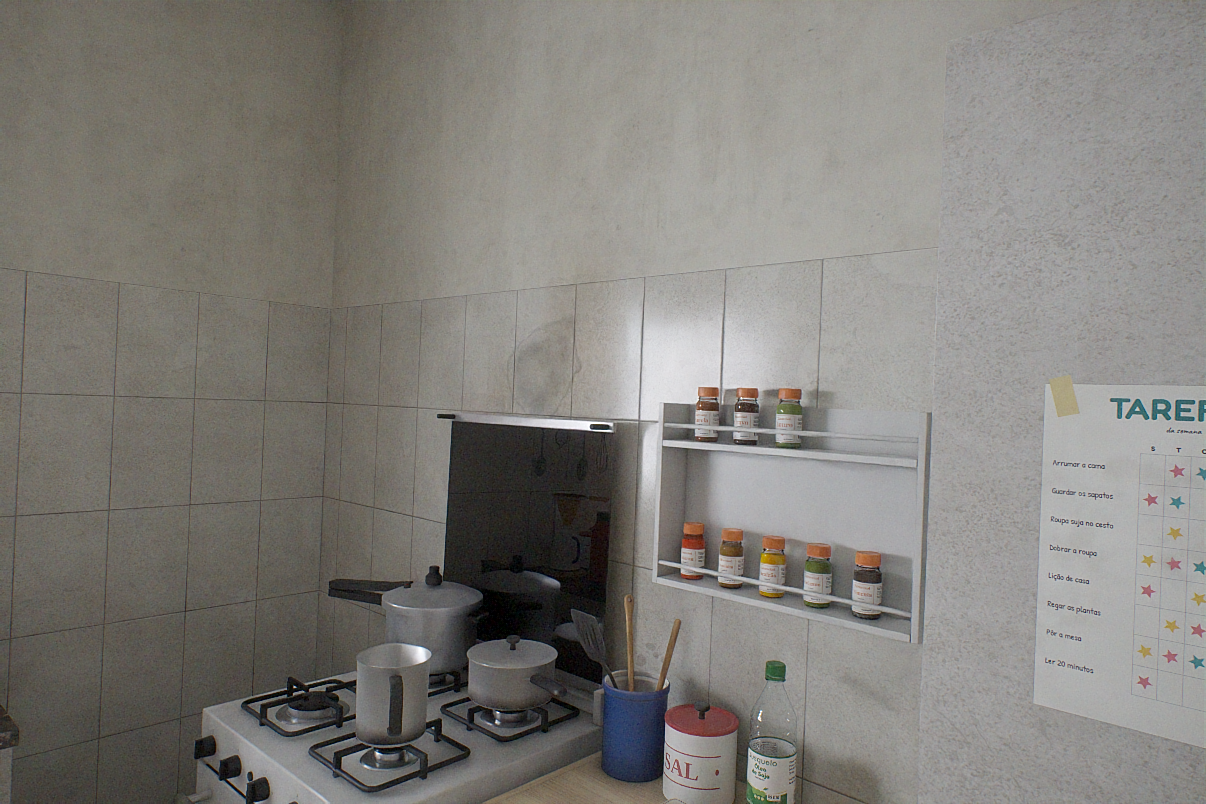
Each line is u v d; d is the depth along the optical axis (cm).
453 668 171.9
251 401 233.1
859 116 132.4
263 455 236.2
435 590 175.8
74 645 201.5
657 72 162.5
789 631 138.1
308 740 145.2
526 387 186.8
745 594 136.3
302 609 246.6
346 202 246.6
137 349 210.4
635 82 166.5
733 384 147.5
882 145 129.5
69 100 197.6
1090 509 70.3
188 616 221.7
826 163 136.2
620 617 164.6
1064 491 71.7
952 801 77.5
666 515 149.1
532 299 186.4
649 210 162.8
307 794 128.0
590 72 175.7
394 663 146.1
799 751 136.1
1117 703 68.4
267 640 238.6
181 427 219.0
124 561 209.4
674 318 157.5
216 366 225.5
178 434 218.5
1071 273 72.0
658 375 159.8
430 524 211.1
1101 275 70.4
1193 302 65.8
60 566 198.8
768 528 140.9
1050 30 73.8
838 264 134.1
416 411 217.2
